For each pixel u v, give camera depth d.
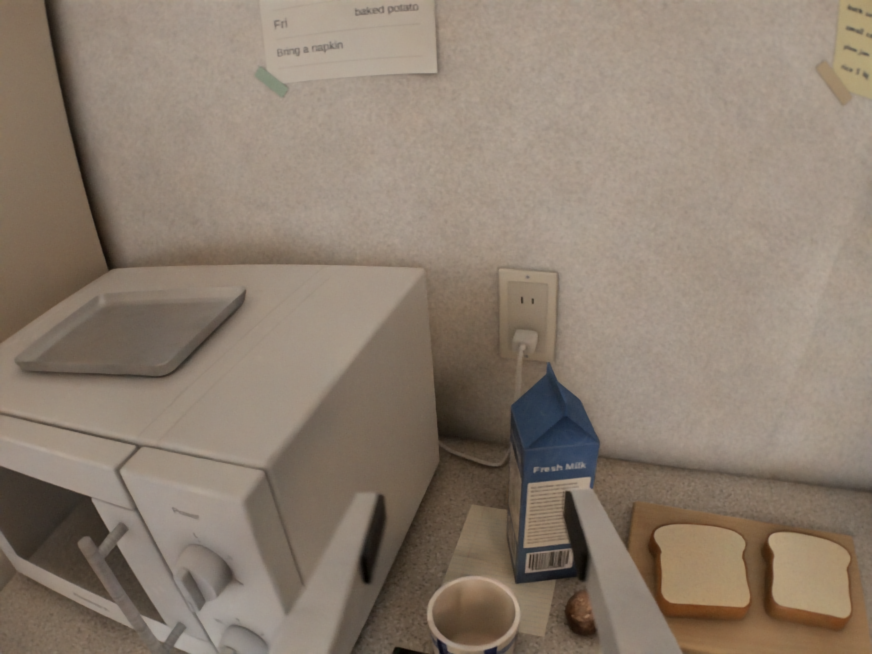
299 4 0.552
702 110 0.487
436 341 0.776
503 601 0.518
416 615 0.610
